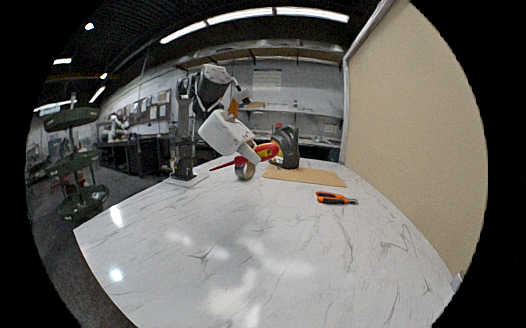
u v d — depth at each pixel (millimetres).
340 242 276
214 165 871
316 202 471
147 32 1712
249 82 2538
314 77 2216
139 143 2425
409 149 345
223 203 440
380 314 84
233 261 233
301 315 129
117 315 266
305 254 252
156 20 1399
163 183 548
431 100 170
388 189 486
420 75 178
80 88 2184
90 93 3022
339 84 2130
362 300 126
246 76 2482
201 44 2420
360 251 237
